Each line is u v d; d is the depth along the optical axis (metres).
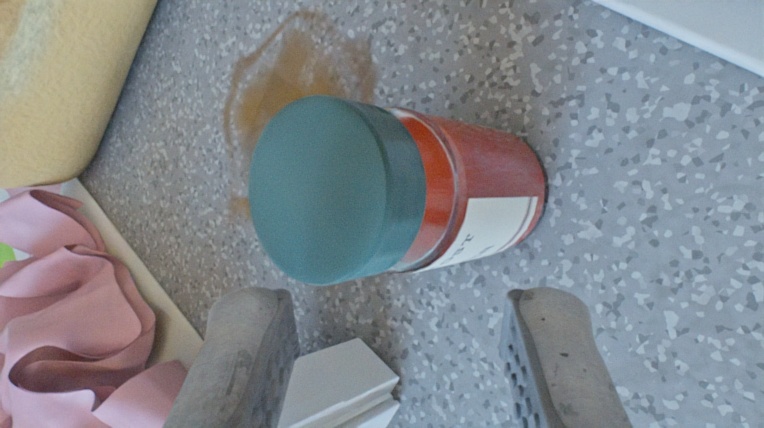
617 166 0.157
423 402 0.200
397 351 0.206
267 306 0.087
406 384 0.204
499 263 0.180
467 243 0.131
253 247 0.253
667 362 0.151
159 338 0.300
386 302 0.208
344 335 0.222
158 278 0.301
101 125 0.307
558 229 0.168
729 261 0.142
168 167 0.291
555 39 0.166
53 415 0.242
